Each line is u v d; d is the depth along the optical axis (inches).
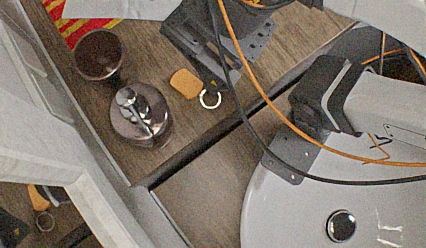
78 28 22.17
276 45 22.35
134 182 20.78
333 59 16.17
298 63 22.20
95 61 20.09
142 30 22.36
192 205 27.07
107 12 22.34
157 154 21.08
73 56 17.21
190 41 14.63
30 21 22.42
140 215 18.59
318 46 22.42
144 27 22.40
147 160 21.01
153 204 25.16
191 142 21.29
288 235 25.33
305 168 20.68
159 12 22.51
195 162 27.61
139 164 20.96
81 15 22.29
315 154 20.83
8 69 12.24
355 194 26.45
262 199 23.46
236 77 15.45
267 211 24.12
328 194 26.44
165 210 26.83
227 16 13.42
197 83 21.55
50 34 22.26
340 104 14.34
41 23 22.40
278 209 25.18
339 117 14.84
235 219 26.95
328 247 25.84
